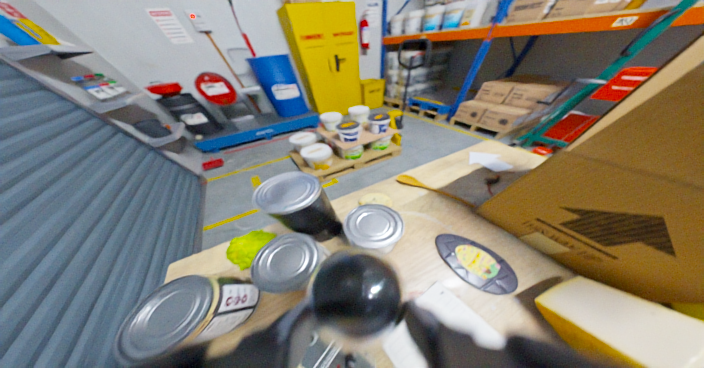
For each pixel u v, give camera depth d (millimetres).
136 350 170
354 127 1420
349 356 196
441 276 289
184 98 1905
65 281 621
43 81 969
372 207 288
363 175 1745
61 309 578
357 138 1568
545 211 257
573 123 1495
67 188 796
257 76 2118
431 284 281
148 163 1326
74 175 852
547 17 1367
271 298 285
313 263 223
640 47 1051
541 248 297
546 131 1654
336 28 2065
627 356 162
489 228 350
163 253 993
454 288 274
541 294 259
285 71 2098
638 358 157
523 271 285
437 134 2298
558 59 2004
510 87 1895
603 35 1695
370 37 2683
